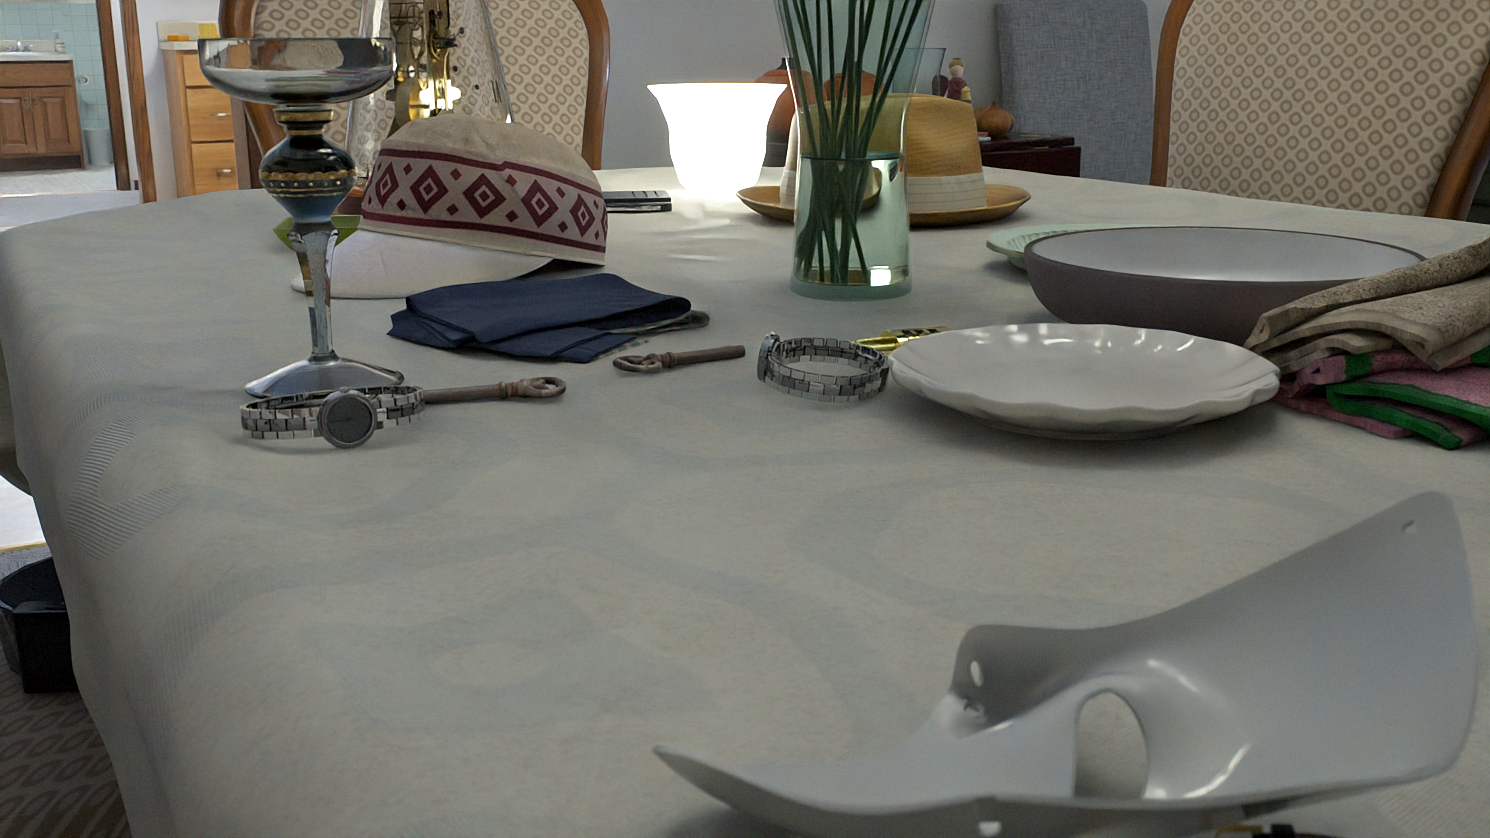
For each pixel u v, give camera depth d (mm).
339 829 326
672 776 362
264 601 451
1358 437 658
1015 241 1151
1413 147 1504
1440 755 287
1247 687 346
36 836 928
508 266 1050
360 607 461
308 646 417
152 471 580
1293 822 340
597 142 2035
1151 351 758
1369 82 1549
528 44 1973
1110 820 257
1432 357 665
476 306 888
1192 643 360
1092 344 775
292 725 372
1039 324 789
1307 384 694
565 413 708
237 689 402
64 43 10867
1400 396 659
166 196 7815
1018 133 3352
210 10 7727
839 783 353
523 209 1050
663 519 553
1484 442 649
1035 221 1398
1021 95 3559
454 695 399
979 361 753
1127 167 3749
